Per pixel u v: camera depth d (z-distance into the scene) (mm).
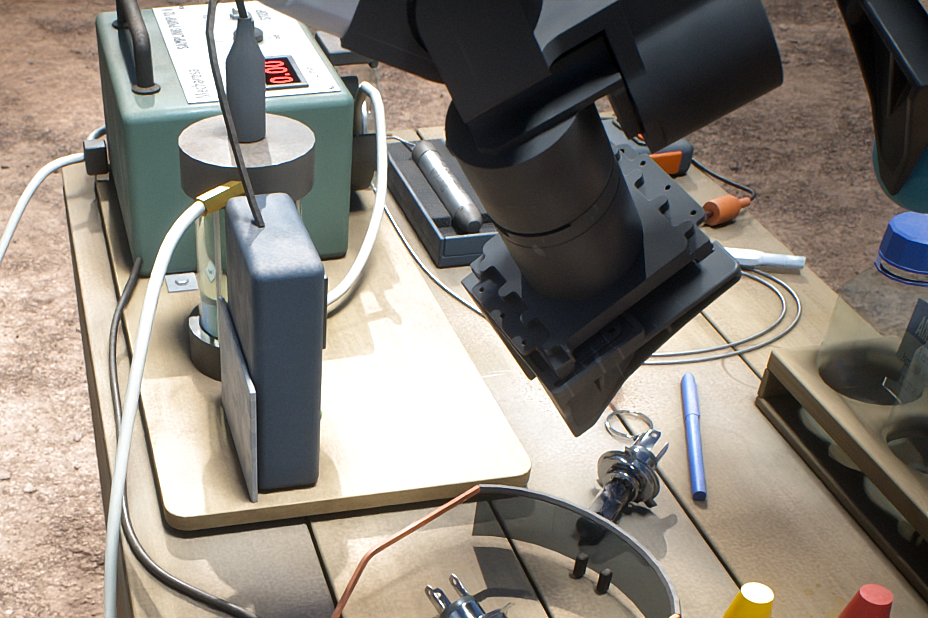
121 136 912
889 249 737
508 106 477
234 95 751
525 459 789
